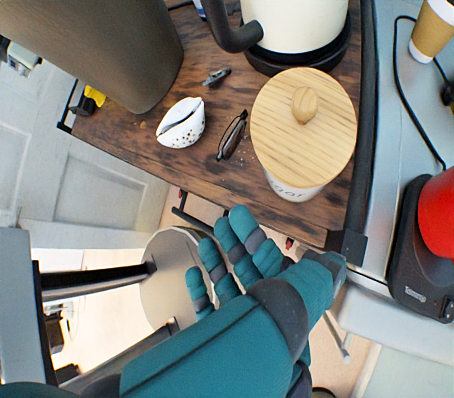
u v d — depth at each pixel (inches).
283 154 4.76
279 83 5.18
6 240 9.42
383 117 6.78
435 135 5.49
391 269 5.44
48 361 11.68
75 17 4.91
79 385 13.92
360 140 5.00
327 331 30.77
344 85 7.10
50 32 4.72
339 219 6.38
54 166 21.47
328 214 6.59
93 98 14.91
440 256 4.09
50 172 20.99
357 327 5.96
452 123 5.05
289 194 6.10
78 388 13.60
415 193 5.20
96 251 63.06
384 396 17.25
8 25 3.39
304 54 6.93
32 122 16.82
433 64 5.72
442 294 4.00
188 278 4.01
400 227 5.59
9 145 14.35
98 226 32.04
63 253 56.92
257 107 5.32
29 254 11.02
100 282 25.44
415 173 5.81
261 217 7.63
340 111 4.32
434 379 10.12
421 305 4.36
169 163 10.15
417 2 6.64
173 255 36.52
